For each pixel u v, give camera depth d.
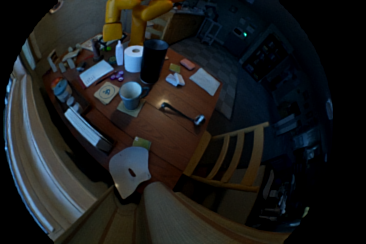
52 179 0.108
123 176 0.330
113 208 0.140
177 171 0.389
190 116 0.490
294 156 2.420
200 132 0.474
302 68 1.021
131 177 0.329
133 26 0.421
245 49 2.633
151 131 0.420
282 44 1.014
